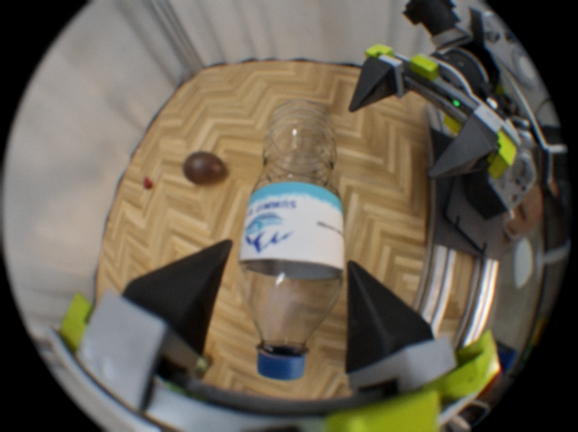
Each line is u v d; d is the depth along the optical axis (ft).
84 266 0.869
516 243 1.503
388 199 0.849
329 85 1.147
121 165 1.202
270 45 1.228
